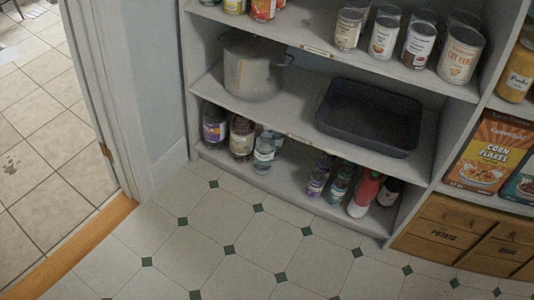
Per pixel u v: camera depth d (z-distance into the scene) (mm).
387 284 900
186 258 1081
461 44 680
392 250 1026
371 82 1219
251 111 1170
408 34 778
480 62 755
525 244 621
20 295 851
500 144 671
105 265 1032
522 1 537
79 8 889
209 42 1338
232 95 1247
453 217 817
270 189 1325
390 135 1020
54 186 1343
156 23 1111
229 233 1178
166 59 1207
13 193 1275
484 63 715
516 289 665
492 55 665
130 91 1058
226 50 1178
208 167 1480
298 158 1373
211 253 1101
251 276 1009
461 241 821
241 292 953
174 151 1393
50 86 1972
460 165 763
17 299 832
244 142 1295
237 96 1226
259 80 1165
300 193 1214
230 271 1031
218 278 1006
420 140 984
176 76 1290
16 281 904
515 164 655
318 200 1177
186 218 1242
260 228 1193
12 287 875
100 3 874
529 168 631
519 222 653
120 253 1085
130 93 1062
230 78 1217
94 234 1146
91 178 1403
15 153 1486
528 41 574
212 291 959
